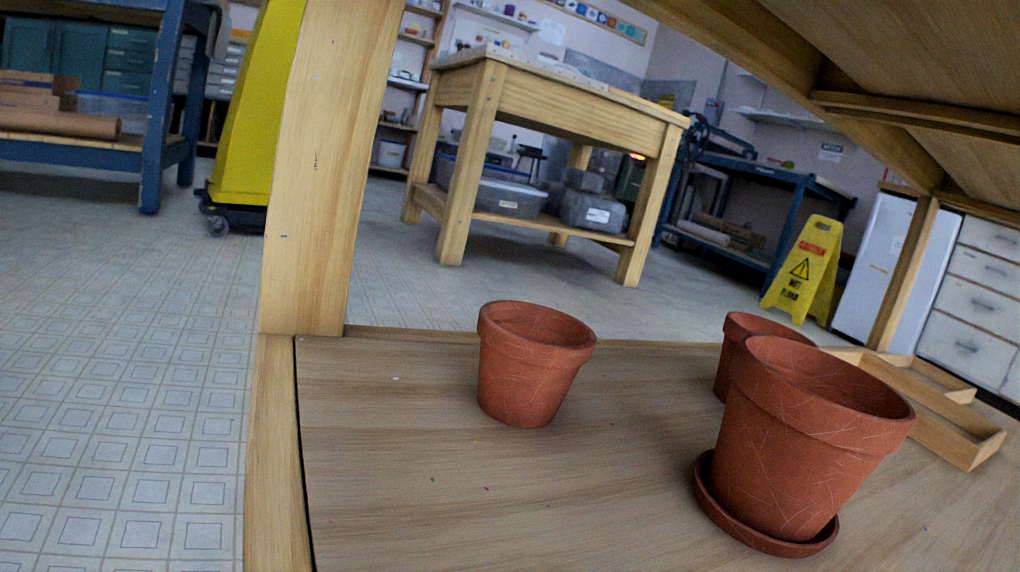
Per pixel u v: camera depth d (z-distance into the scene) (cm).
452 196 175.0
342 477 29.1
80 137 131.6
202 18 162.9
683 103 443.9
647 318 179.7
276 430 31.6
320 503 26.3
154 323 83.9
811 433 27.2
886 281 217.2
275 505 25.1
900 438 26.6
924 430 55.7
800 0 38.7
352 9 37.6
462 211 176.6
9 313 67.5
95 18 155.7
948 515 38.4
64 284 85.1
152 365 71.2
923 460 50.7
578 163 266.6
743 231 328.5
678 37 453.9
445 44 403.6
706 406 53.7
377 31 39.2
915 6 30.2
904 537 34.0
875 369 82.2
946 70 38.2
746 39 56.4
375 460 31.7
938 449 53.3
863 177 285.4
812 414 27.1
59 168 180.8
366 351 46.8
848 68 50.6
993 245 171.0
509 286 175.1
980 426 62.0
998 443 56.7
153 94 133.7
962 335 182.6
